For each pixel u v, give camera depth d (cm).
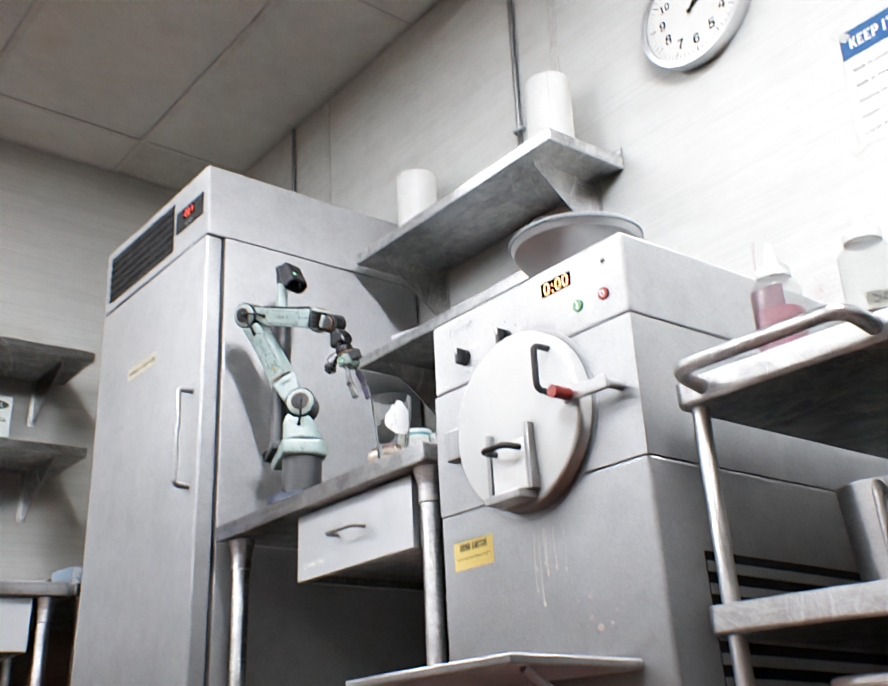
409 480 221.4
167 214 334.2
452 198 300.1
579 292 189.3
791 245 241.9
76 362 404.4
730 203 257.6
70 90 416.5
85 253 450.6
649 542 166.4
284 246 324.1
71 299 440.2
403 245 323.0
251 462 293.4
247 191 322.3
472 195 296.9
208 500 282.5
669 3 283.1
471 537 199.4
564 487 181.7
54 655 393.9
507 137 331.2
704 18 272.3
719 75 268.6
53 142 448.7
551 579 181.3
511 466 186.3
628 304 179.8
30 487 399.8
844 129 237.7
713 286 196.2
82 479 419.3
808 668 176.0
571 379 181.7
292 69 408.6
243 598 268.2
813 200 239.9
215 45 394.2
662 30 283.0
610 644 168.8
